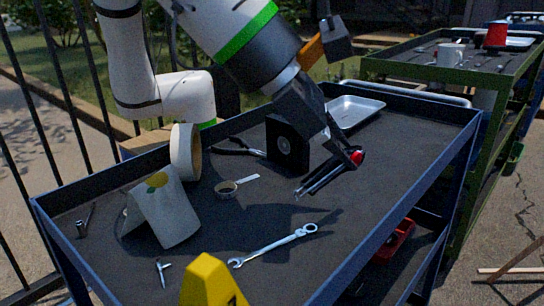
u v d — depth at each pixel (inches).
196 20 14.73
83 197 23.76
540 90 84.45
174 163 23.61
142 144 46.90
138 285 17.23
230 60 15.66
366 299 31.39
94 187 24.16
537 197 74.45
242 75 16.02
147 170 27.11
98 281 15.05
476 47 63.03
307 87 17.60
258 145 31.36
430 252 33.71
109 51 33.33
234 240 19.99
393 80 92.25
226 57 15.54
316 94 18.33
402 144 30.34
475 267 57.51
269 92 17.02
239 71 15.91
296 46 15.78
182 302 13.38
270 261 18.37
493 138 42.85
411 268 34.47
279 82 16.43
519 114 64.02
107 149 105.89
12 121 132.84
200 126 43.28
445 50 46.66
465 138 29.44
